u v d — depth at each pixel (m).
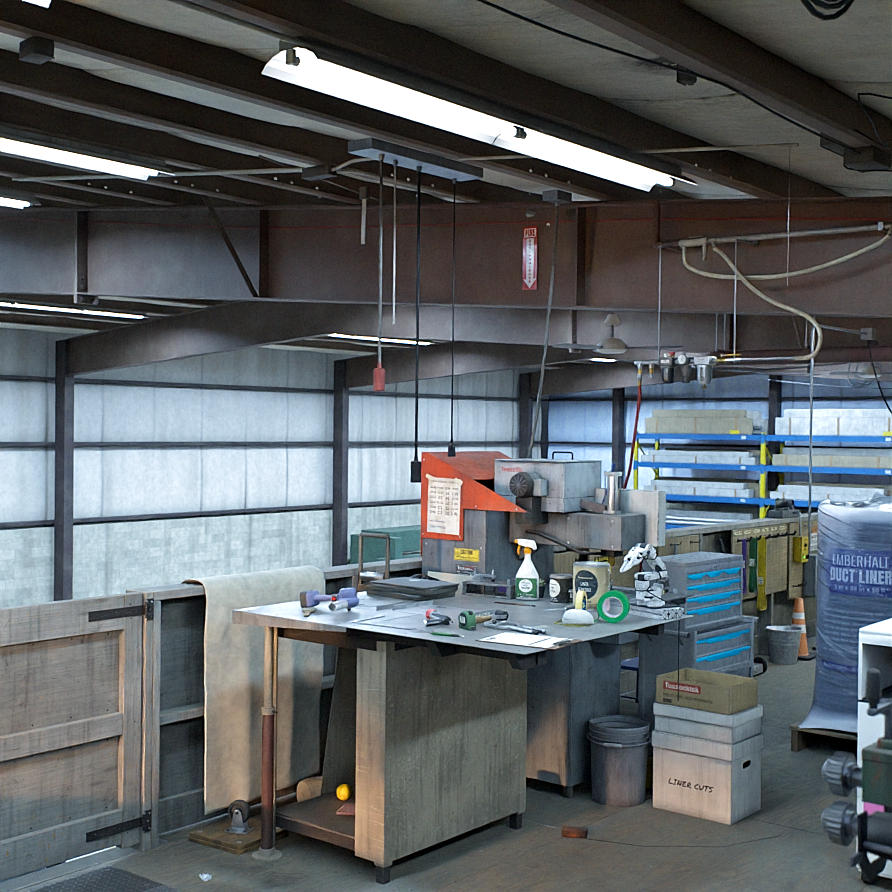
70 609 4.889
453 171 6.072
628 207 7.069
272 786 5.112
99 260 10.222
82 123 6.664
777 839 5.416
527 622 4.922
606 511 6.035
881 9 3.579
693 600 6.413
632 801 5.852
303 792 5.720
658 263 6.949
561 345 10.465
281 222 8.863
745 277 6.452
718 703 5.640
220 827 5.377
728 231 6.681
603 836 5.422
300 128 6.567
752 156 6.162
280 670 5.697
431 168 6.008
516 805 5.470
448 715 5.091
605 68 4.473
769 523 9.765
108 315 21.200
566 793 5.975
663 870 5.015
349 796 5.373
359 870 4.974
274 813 5.191
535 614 5.137
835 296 6.311
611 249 7.141
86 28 4.423
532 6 3.726
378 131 5.501
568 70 4.541
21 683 4.764
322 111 5.332
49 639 4.820
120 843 5.093
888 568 6.651
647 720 6.491
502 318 16.748
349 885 4.811
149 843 5.190
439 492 6.338
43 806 4.849
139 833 5.165
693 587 6.411
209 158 7.335
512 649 4.316
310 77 4.098
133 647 5.123
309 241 8.686
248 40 4.496
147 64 4.537
